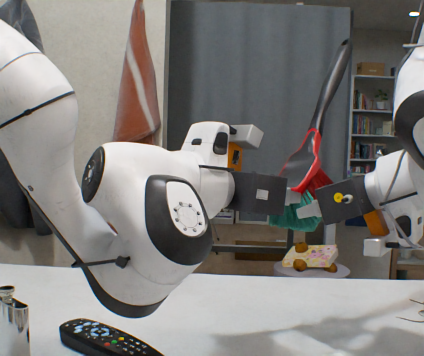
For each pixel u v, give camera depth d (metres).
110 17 1.612
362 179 0.718
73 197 0.639
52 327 0.835
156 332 0.836
